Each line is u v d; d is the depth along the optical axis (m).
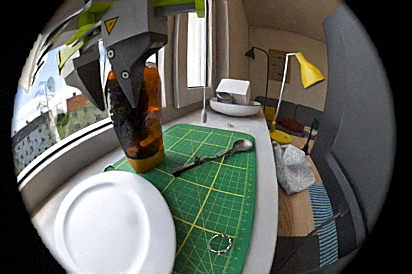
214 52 0.522
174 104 0.364
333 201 0.065
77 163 0.113
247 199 0.107
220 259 0.052
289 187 0.213
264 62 1.841
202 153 0.192
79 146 0.118
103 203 0.074
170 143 0.221
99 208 0.067
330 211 0.110
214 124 0.330
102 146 0.168
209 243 0.065
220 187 0.126
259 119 0.391
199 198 0.112
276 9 0.733
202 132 0.271
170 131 0.275
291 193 0.218
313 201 0.169
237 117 0.402
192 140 0.234
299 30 1.000
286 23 0.998
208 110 0.492
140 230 0.063
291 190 0.205
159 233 0.061
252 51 0.967
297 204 0.182
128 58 0.052
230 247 0.058
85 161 0.130
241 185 0.127
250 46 1.806
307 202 0.176
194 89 0.426
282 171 0.255
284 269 0.054
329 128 0.119
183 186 0.127
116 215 0.068
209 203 0.106
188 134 0.260
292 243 0.096
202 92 0.494
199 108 0.529
